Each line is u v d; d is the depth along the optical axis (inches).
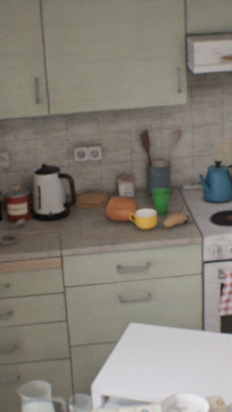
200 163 155.55
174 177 156.03
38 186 143.00
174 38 133.39
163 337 123.43
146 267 134.50
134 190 156.14
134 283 137.06
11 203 142.93
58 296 136.45
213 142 154.28
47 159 152.04
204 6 131.97
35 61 132.37
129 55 133.65
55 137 150.66
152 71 135.04
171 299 138.93
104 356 141.66
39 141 150.61
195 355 118.21
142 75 135.11
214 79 149.81
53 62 132.75
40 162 152.11
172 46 133.85
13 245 135.18
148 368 115.72
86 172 153.79
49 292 136.00
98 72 134.15
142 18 131.65
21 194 142.74
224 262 137.07
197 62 129.15
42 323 138.08
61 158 152.26
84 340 140.07
